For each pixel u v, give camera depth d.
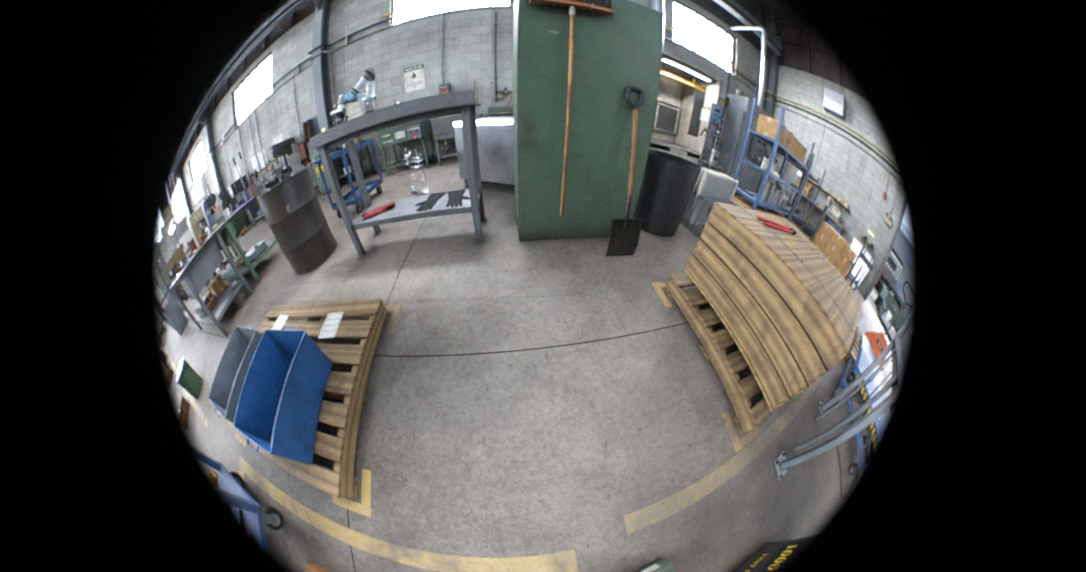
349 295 1.249
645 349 1.028
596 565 0.330
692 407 0.777
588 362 0.988
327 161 0.985
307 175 1.168
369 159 3.574
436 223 1.938
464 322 1.144
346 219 1.318
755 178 3.367
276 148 2.119
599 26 0.694
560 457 0.681
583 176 1.402
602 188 1.476
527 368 0.966
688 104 3.062
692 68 2.030
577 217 1.622
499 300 1.264
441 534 0.413
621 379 0.918
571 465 0.656
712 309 1.044
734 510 0.343
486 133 1.989
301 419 0.447
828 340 0.298
